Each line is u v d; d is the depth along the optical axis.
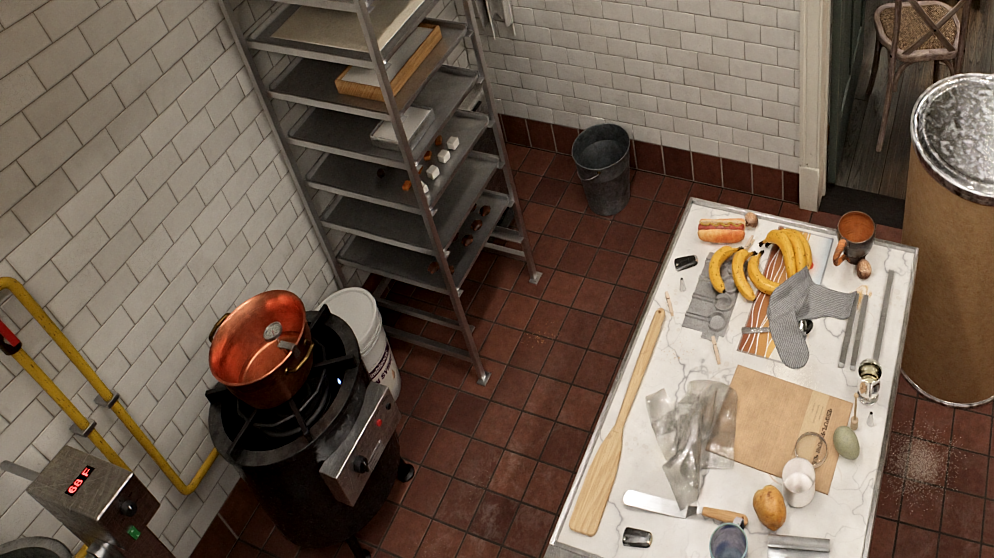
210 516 2.673
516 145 4.186
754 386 2.137
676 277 2.374
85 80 2.051
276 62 2.720
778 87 3.537
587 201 3.920
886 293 2.313
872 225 2.386
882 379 2.154
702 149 3.863
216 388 2.432
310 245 3.028
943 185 2.631
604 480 1.956
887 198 3.918
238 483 2.790
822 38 3.334
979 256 2.720
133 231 2.254
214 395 2.429
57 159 2.008
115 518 1.791
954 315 2.913
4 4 1.841
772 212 3.866
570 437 3.117
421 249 2.901
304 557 2.781
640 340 2.235
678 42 3.539
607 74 3.751
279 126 2.716
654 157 3.976
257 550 2.791
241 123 2.605
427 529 2.869
